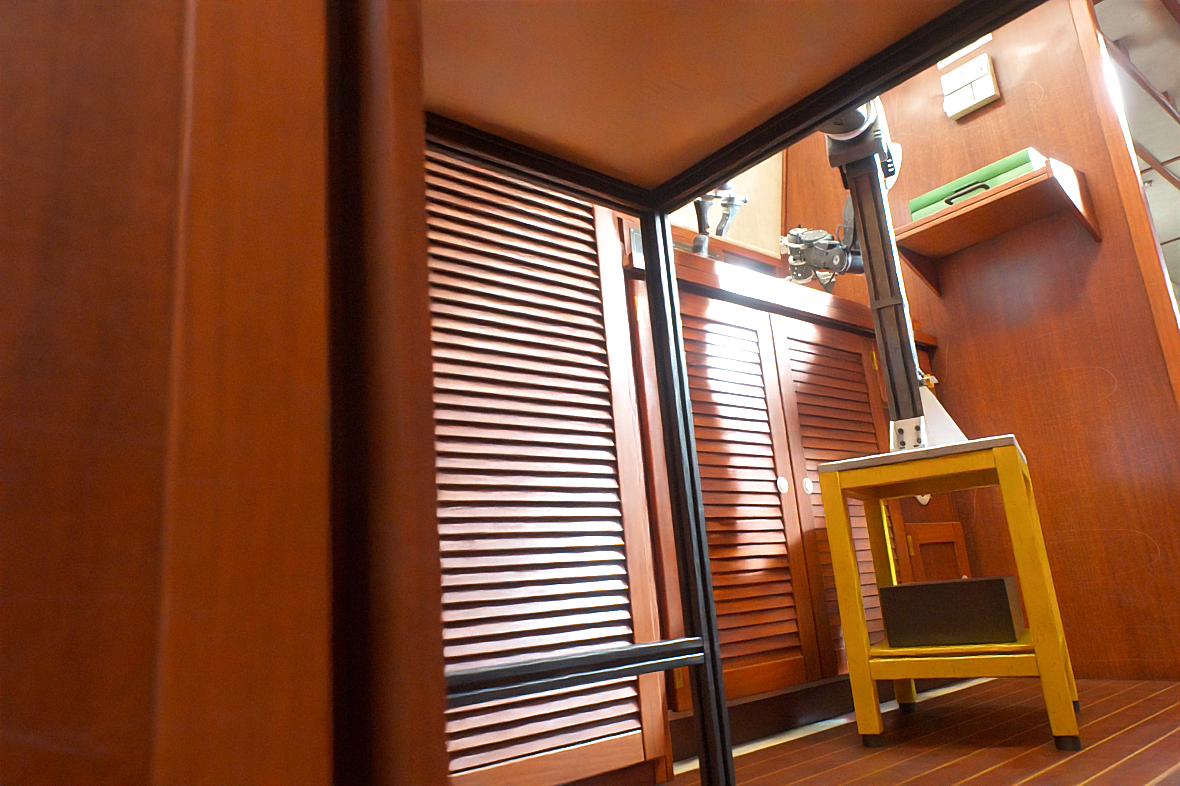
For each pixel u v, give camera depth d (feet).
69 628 0.989
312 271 1.290
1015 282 6.633
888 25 2.887
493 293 3.910
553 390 4.039
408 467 1.292
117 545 1.042
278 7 1.367
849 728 4.896
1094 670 5.944
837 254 6.088
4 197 1.056
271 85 1.324
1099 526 6.003
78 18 1.171
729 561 4.791
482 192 4.046
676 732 4.426
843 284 7.896
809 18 2.815
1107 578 5.933
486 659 3.431
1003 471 4.205
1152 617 5.697
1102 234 6.165
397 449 1.301
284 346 1.231
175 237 1.180
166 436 1.110
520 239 4.141
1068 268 6.330
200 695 1.046
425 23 2.677
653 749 3.856
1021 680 6.202
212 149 1.234
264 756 1.077
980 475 5.240
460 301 3.775
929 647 4.359
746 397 5.282
